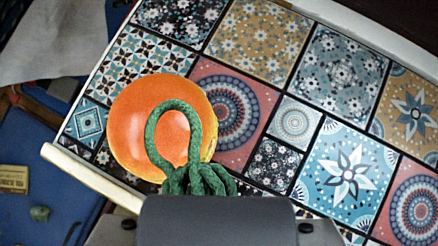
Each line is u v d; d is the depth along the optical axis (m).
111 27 0.810
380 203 0.360
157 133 0.302
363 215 0.358
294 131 0.381
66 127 0.393
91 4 0.810
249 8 0.415
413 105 0.381
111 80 0.402
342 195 0.364
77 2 0.780
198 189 0.187
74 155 0.389
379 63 0.394
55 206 0.721
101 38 0.803
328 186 0.367
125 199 0.357
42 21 0.715
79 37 0.794
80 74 0.781
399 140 0.374
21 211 0.721
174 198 0.113
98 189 0.361
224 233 0.100
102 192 0.361
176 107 0.219
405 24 0.369
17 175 0.722
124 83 0.400
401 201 0.359
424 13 0.332
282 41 0.404
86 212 0.722
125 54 0.408
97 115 0.394
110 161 0.382
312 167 0.372
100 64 0.409
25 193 0.716
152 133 0.225
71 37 0.780
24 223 0.716
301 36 0.404
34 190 0.732
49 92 0.765
